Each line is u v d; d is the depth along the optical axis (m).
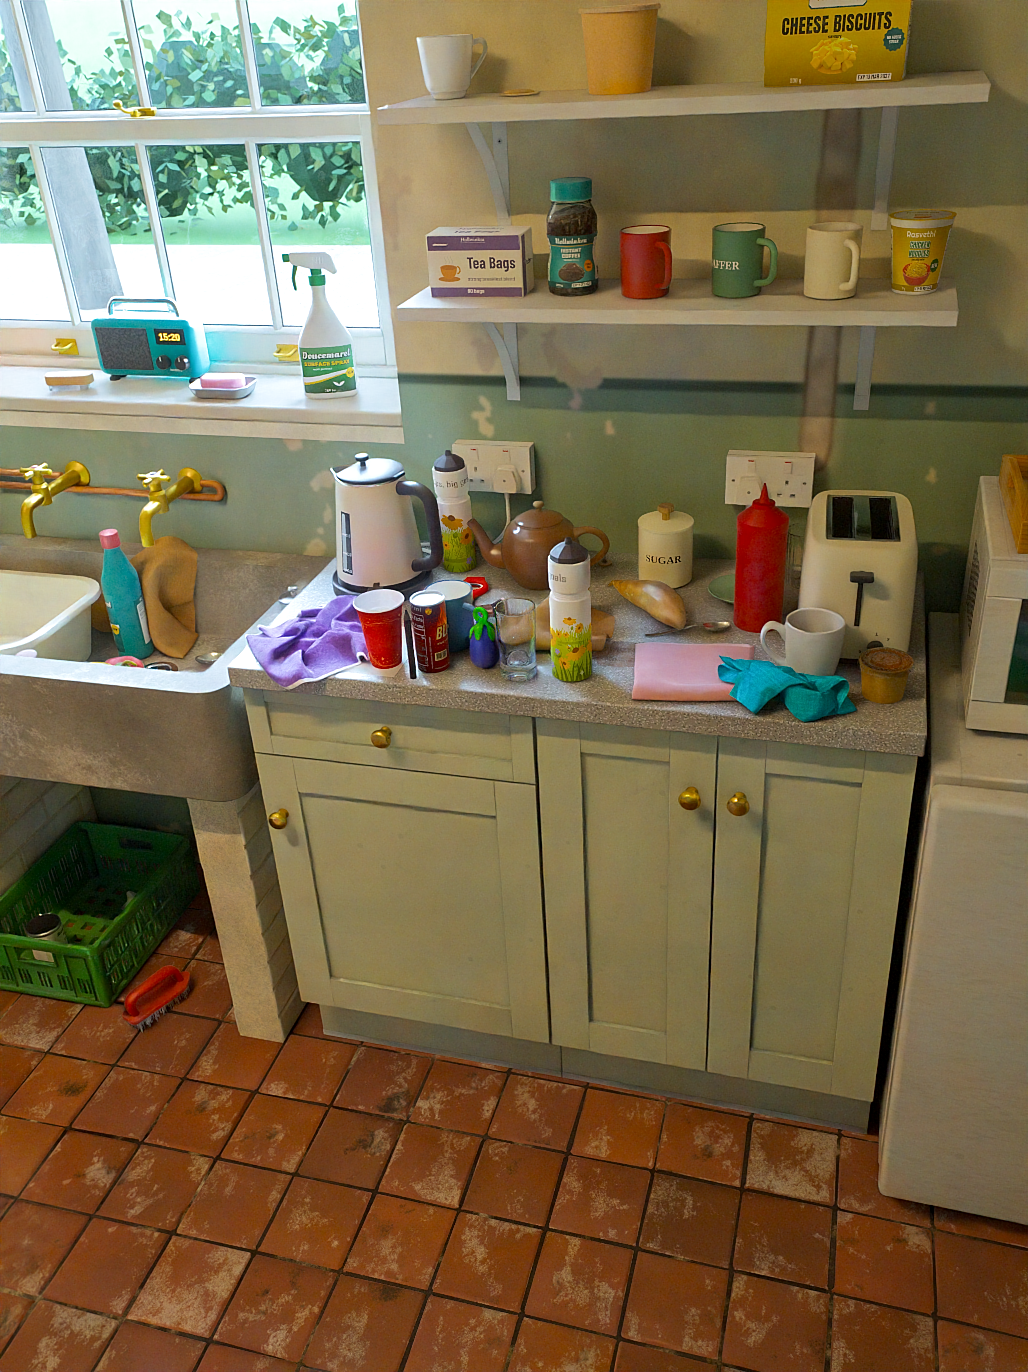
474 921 2.125
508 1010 2.201
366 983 2.277
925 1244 2.003
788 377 2.021
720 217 1.928
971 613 1.821
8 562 2.592
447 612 1.904
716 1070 2.131
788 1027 2.046
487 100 1.800
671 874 1.943
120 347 2.478
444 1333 1.912
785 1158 2.158
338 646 1.946
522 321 1.872
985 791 1.648
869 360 1.927
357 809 2.070
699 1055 2.125
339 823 2.098
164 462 2.441
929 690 1.889
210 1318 1.957
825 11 1.652
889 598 1.769
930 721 1.810
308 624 2.008
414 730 1.952
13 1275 2.045
